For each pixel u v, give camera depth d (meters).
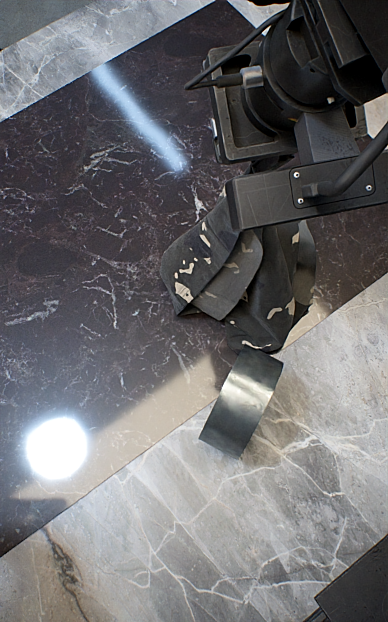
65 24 0.863
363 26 0.211
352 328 0.660
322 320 0.662
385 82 0.201
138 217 0.725
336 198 0.292
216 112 0.347
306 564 0.567
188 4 0.868
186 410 0.629
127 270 0.697
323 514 0.584
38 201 0.741
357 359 0.645
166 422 0.624
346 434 0.614
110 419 0.628
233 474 0.603
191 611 0.556
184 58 0.824
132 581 0.568
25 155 0.769
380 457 0.604
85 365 0.653
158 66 0.820
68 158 0.765
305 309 0.650
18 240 0.720
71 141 0.775
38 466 0.612
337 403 0.627
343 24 0.221
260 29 0.270
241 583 0.563
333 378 0.638
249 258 0.534
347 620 0.525
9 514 0.595
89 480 0.604
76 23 0.862
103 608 0.560
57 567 0.576
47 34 0.856
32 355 0.660
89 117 0.790
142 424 0.625
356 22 0.214
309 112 0.297
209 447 0.615
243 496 0.594
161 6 0.869
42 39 0.853
